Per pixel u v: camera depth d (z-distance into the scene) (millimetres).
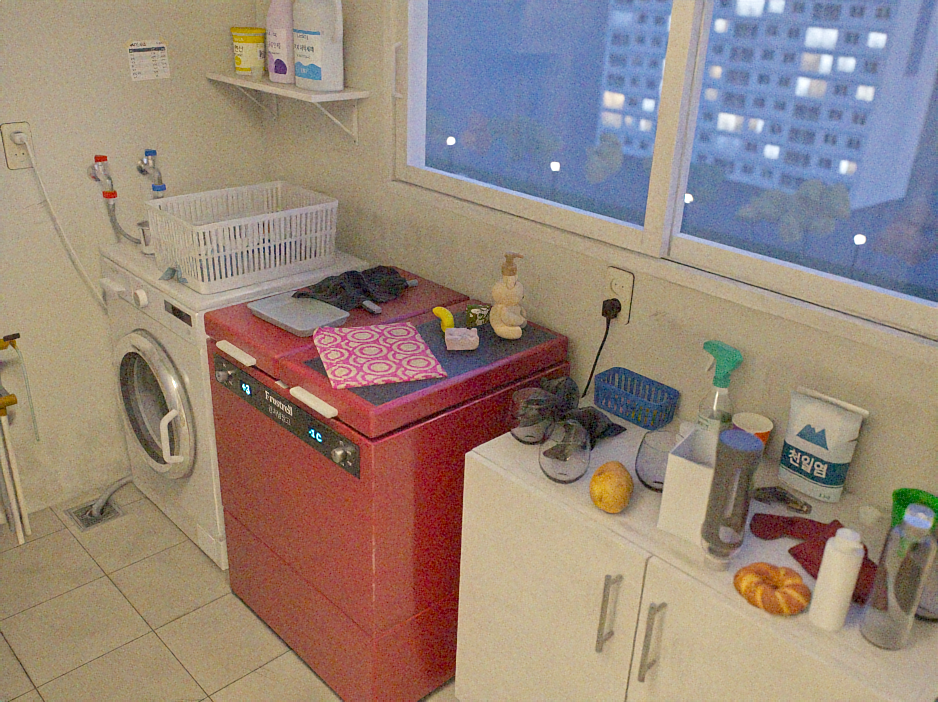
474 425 1846
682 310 1821
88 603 2355
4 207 2372
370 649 1870
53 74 2348
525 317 2173
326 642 2023
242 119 2785
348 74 2439
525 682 1782
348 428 1698
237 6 2649
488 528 1736
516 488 1638
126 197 2602
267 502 2058
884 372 1539
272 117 2787
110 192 2461
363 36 2347
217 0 2599
